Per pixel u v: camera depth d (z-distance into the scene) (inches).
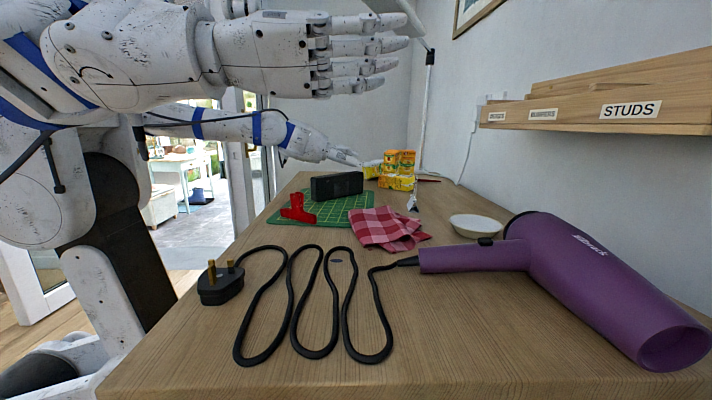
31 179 16.73
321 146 27.90
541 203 22.23
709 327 10.87
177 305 11.65
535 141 22.95
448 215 23.50
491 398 8.64
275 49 9.27
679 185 13.21
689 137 12.86
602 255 10.64
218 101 43.47
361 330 10.36
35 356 27.20
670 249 13.56
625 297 9.11
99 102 9.43
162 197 106.85
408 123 68.19
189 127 25.06
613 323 9.09
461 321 10.91
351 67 10.43
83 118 10.39
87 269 20.03
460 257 13.34
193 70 8.90
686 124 9.45
